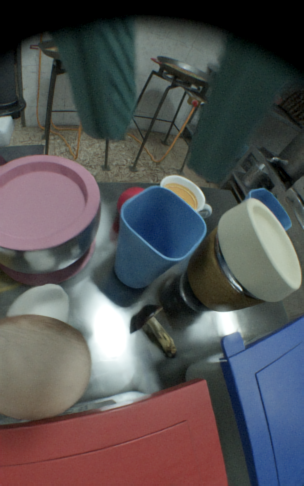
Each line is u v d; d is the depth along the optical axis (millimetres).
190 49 1083
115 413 97
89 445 88
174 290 252
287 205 1074
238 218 139
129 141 1726
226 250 147
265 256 124
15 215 164
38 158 177
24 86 1105
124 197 220
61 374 84
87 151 1527
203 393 114
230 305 182
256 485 102
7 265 163
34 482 72
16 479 70
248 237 130
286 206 1083
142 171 1609
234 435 151
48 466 77
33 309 120
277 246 171
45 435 84
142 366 211
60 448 83
